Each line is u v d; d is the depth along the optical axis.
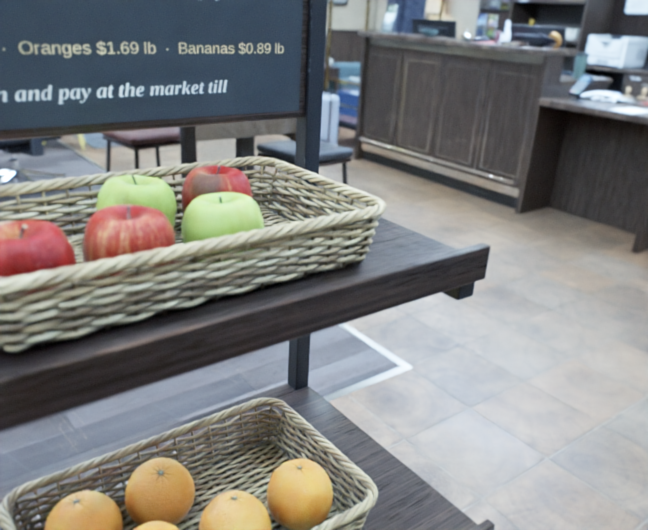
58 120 0.631
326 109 5.618
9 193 0.591
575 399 2.299
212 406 2.152
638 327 2.863
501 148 4.441
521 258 3.599
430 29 5.113
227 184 0.624
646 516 1.774
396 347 2.586
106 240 0.484
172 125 0.706
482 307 2.977
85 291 0.436
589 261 3.608
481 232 3.989
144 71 0.666
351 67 8.122
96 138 5.971
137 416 2.080
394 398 2.248
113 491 0.733
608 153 4.142
